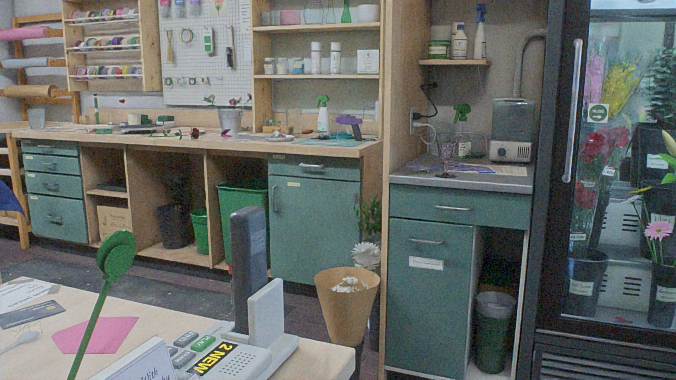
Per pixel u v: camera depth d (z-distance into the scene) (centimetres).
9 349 62.6
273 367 57.6
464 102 239.0
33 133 341.2
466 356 198.7
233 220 56.9
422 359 201.0
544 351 183.2
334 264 280.6
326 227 277.8
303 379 57.5
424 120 240.1
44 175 352.9
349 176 266.8
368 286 198.2
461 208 179.5
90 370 58.5
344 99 326.1
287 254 290.5
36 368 58.6
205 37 347.2
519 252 243.3
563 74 162.5
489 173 193.0
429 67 241.4
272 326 61.2
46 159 348.9
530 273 178.3
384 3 282.1
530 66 225.1
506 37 226.4
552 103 164.7
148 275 328.2
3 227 430.0
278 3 329.6
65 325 69.2
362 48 315.1
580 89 161.5
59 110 423.4
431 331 197.1
